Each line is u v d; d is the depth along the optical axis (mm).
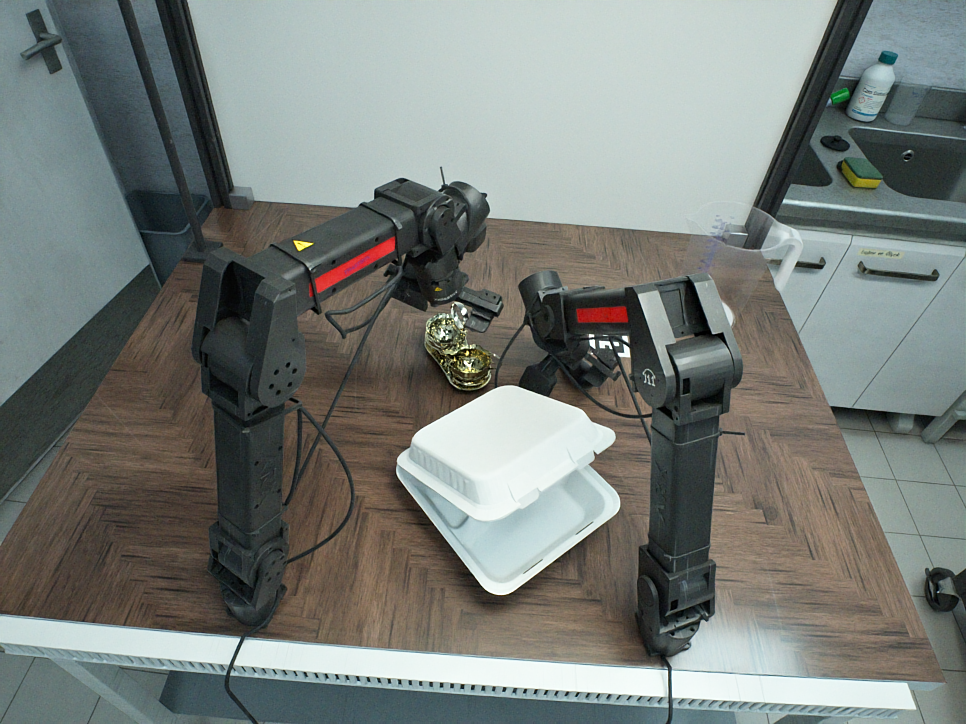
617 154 1242
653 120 1187
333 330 1092
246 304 534
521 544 826
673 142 1217
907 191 1874
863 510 893
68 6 1824
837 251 1554
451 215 676
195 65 1121
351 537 821
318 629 735
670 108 1168
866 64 1758
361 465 900
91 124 1750
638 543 838
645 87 1142
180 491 853
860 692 719
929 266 1560
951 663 1575
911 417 2090
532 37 1090
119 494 844
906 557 1784
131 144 2148
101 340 1981
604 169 1267
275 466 615
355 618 747
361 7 1067
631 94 1153
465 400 997
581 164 1262
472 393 1008
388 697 1250
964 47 1698
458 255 751
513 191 1316
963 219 1426
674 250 1321
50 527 803
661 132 1204
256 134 1250
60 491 841
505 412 812
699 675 725
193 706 1215
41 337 1749
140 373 998
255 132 1247
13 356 1671
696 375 560
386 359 1051
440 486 750
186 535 808
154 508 832
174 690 1233
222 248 522
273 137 1253
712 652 741
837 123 1754
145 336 1056
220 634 724
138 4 1807
